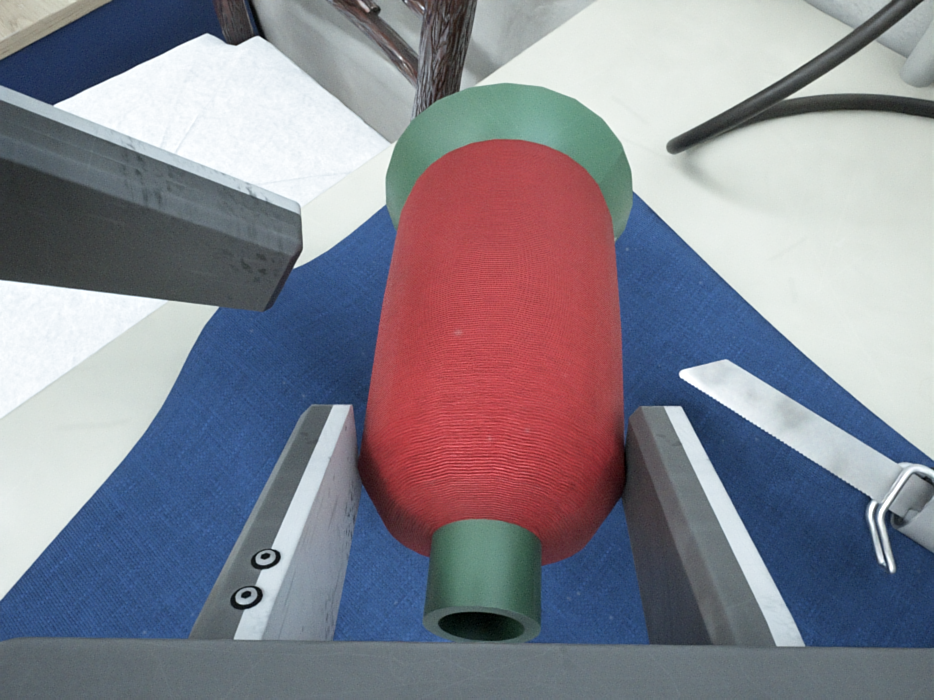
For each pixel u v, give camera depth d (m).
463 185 0.144
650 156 0.321
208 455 0.252
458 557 0.109
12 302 0.611
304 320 0.260
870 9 0.351
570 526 0.116
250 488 0.246
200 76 0.735
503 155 0.148
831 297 0.285
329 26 0.819
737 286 0.288
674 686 0.057
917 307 0.283
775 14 0.363
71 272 0.115
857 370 0.270
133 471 0.254
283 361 0.247
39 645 0.061
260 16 0.957
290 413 0.244
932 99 0.334
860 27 0.230
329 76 0.913
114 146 0.107
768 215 0.305
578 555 0.229
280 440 0.245
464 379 0.112
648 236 0.299
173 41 0.891
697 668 0.058
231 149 0.682
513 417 0.108
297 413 0.243
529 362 0.114
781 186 0.312
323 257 0.291
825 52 0.235
